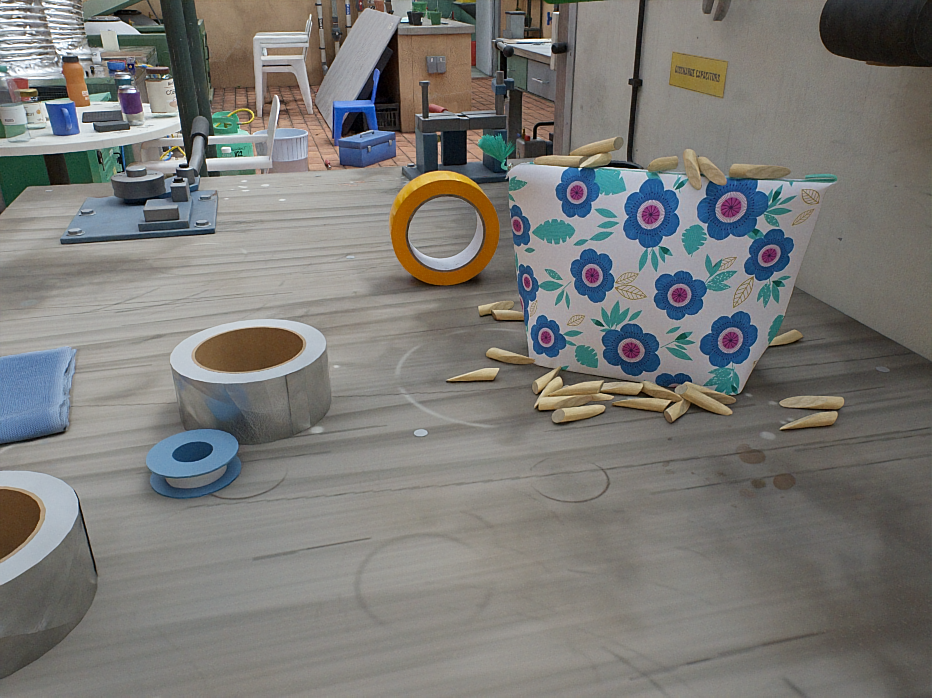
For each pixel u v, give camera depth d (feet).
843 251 2.456
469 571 1.419
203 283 2.744
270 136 9.957
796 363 2.164
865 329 2.365
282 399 1.787
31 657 1.241
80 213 3.429
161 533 1.522
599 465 1.721
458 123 3.956
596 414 1.909
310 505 1.597
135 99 8.625
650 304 1.959
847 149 2.393
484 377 2.065
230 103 26.439
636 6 3.557
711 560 1.444
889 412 1.923
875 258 2.332
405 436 1.832
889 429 1.853
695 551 1.466
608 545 1.482
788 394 2.006
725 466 1.716
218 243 3.149
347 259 2.969
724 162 3.021
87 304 2.573
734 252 1.897
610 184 1.968
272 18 29.410
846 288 2.461
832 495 1.622
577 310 2.046
